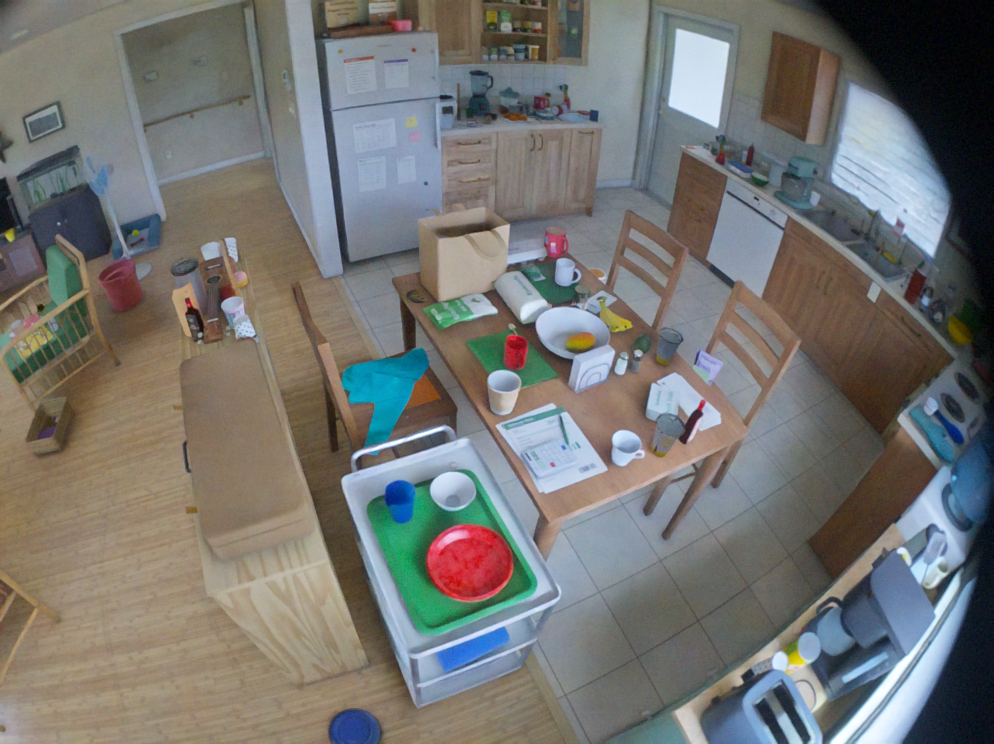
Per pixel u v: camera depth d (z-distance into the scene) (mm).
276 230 4228
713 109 3397
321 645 1543
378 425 2038
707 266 3613
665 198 4491
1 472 2534
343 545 2201
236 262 2113
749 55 2633
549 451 1513
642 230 2218
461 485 1432
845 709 820
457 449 1561
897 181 1952
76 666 1775
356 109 2862
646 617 1875
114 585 2063
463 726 1652
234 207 4691
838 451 2336
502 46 3353
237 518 1117
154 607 1997
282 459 1226
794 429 2476
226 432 1292
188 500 2383
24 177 3377
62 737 1537
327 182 3099
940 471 1087
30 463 2576
